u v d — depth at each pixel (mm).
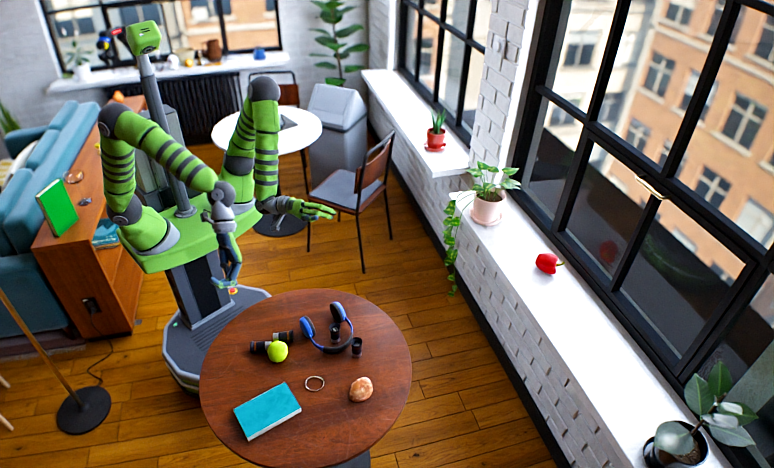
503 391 2261
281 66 4069
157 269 1617
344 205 2708
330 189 2842
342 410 1367
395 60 3595
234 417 1341
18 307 2153
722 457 1165
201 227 1715
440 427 2108
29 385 2206
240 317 1651
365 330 1611
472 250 2558
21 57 3381
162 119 1522
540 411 2067
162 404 2169
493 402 2213
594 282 1683
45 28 3349
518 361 2213
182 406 2165
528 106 1929
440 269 2967
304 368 1483
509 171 1940
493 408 2187
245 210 1794
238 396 1397
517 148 2072
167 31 3684
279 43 4000
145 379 2277
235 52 3949
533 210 2044
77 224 2114
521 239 1934
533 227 2002
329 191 2823
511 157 2122
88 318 2314
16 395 2153
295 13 3804
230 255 1237
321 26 3929
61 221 2035
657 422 1264
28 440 1969
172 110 1655
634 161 1405
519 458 1988
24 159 2532
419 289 2819
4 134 3715
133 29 1261
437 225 3068
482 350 2460
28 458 1899
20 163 2494
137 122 1151
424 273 2935
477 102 2224
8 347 2382
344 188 2853
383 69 3646
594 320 1579
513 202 2156
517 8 1742
